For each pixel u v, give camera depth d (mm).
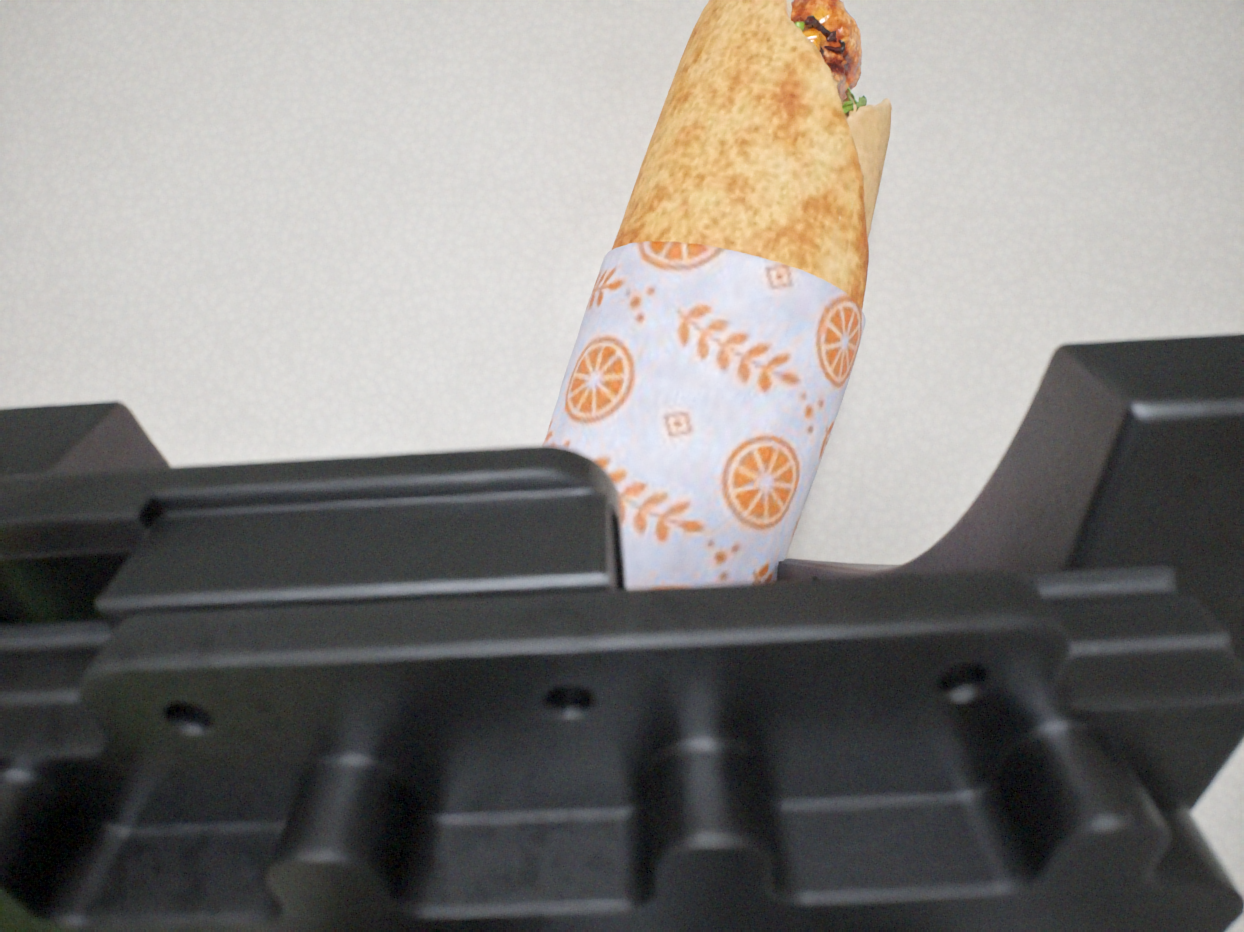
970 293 207
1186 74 214
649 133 214
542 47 219
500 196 213
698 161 160
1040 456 62
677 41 218
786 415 154
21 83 221
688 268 154
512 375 206
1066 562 60
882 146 173
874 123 169
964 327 206
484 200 213
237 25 222
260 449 206
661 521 149
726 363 150
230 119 218
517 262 210
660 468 149
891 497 201
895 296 207
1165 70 214
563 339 207
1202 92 213
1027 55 215
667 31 218
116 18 223
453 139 215
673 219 159
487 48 219
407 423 206
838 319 159
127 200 216
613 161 213
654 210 163
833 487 201
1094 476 55
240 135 217
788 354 153
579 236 211
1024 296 206
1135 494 54
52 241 215
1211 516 56
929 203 210
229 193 215
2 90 221
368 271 211
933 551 85
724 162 157
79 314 212
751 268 152
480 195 213
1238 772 191
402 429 205
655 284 156
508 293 209
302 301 210
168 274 212
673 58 217
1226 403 50
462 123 216
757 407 151
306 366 208
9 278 213
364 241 212
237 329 210
